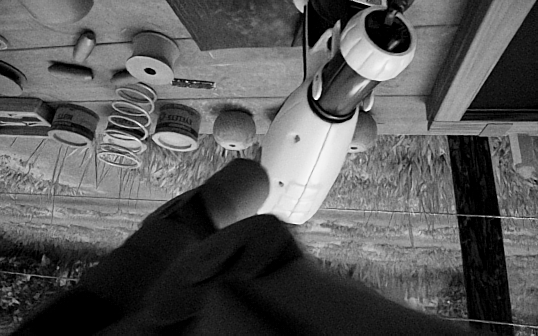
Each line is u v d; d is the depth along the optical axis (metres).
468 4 0.406
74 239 10.392
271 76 0.588
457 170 0.927
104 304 0.058
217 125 0.684
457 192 0.914
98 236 9.260
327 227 5.765
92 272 0.063
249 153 2.654
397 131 0.719
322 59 0.327
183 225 0.078
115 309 0.059
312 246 7.568
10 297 9.931
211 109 0.711
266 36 0.498
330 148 0.305
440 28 0.452
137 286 0.063
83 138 0.746
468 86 0.468
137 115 0.691
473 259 0.833
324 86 0.271
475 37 0.387
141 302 0.062
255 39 0.506
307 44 0.354
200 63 0.573
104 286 0.060
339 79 0.252
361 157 2.953
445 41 0.472
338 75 0.251
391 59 0.216
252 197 0.093
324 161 0.313
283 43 0.510
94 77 0.641
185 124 0.695
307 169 0.317
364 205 4.134
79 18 0.408
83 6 0.399
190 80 0.618
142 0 0.458
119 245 10.002
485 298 0.793
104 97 0.707
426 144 2.405
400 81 0.565
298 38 0.496
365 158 2.928
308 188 0.330
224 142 0.687
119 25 0.506
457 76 0.451
